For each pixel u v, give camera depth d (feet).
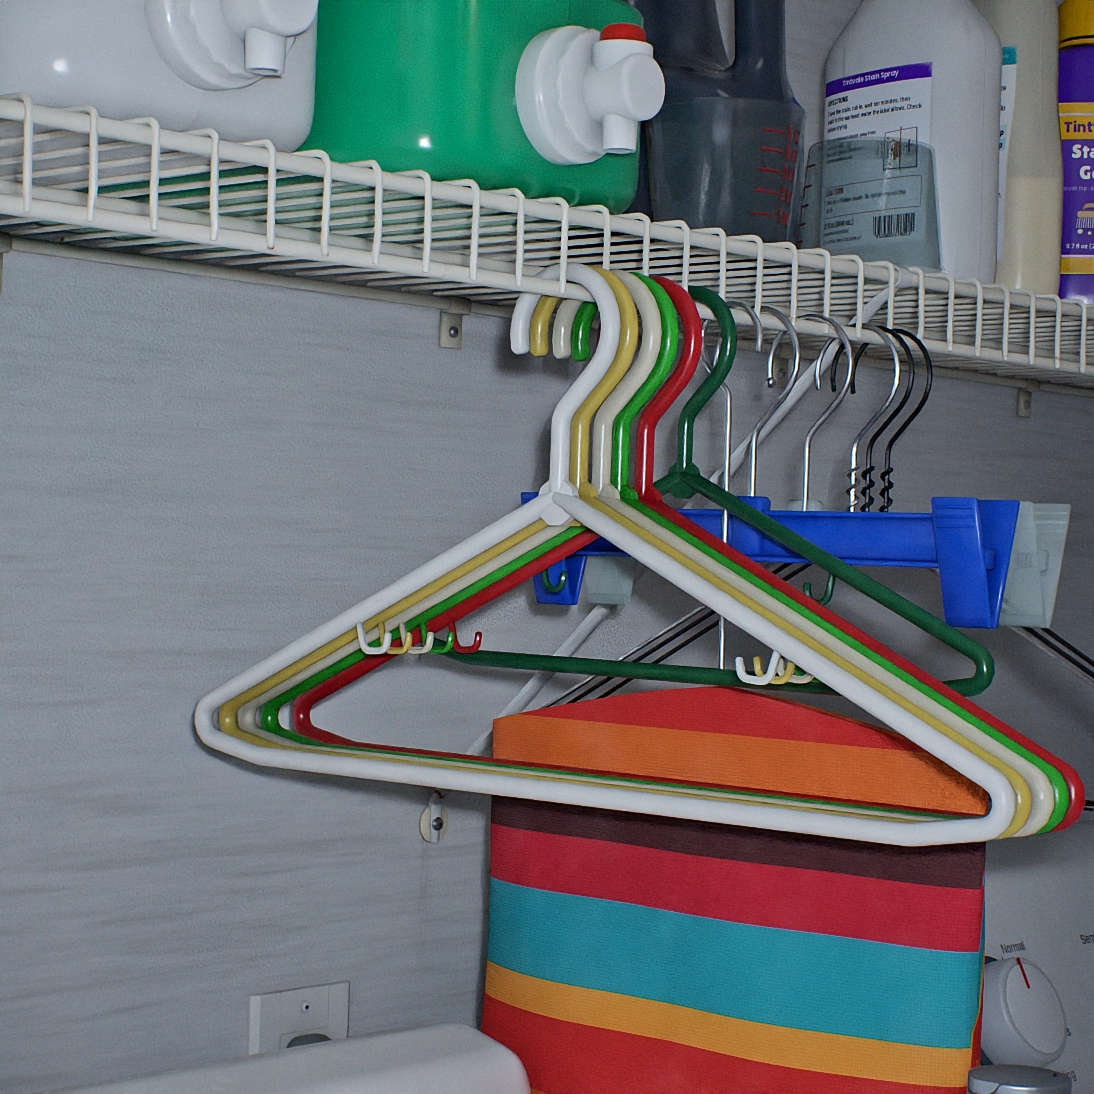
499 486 4.433
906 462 5.435
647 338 3.097
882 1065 3.082
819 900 3.181
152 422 3.827
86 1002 3.758
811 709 3.239
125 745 3.803
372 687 4.204
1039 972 4.213
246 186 3.120
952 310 3.740
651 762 3.418
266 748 3.428
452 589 3.310
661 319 3.127
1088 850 4.738
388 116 2.961
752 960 3.212
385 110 2.962
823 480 5.197
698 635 3.909
